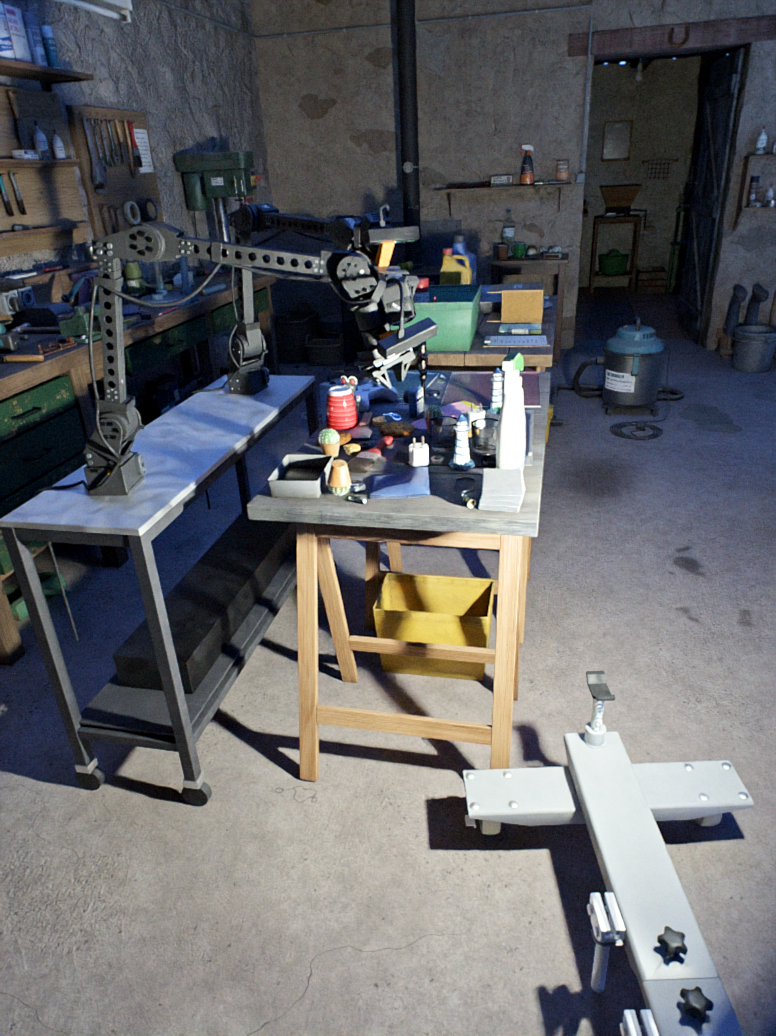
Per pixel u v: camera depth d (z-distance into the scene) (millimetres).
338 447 1707
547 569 2720
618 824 1433
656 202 7967
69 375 2539
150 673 1820
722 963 1377
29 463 2333
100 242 1350
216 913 1518
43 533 1488
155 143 4126
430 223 5593
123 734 1725
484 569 2741
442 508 1444
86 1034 1317
